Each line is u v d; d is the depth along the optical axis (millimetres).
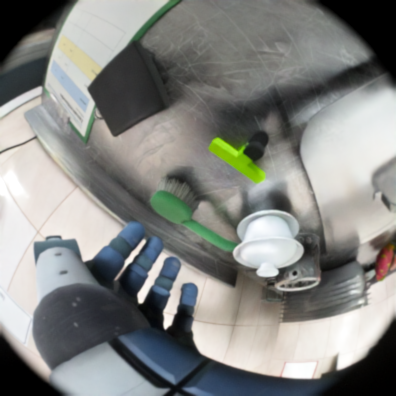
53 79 104
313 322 386
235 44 68
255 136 119
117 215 240
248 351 320
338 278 206
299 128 104
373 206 71
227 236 275
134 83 103
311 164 89
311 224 181
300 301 258
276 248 139
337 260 221
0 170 87
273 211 160
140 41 77
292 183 150
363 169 62
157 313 61
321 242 199
